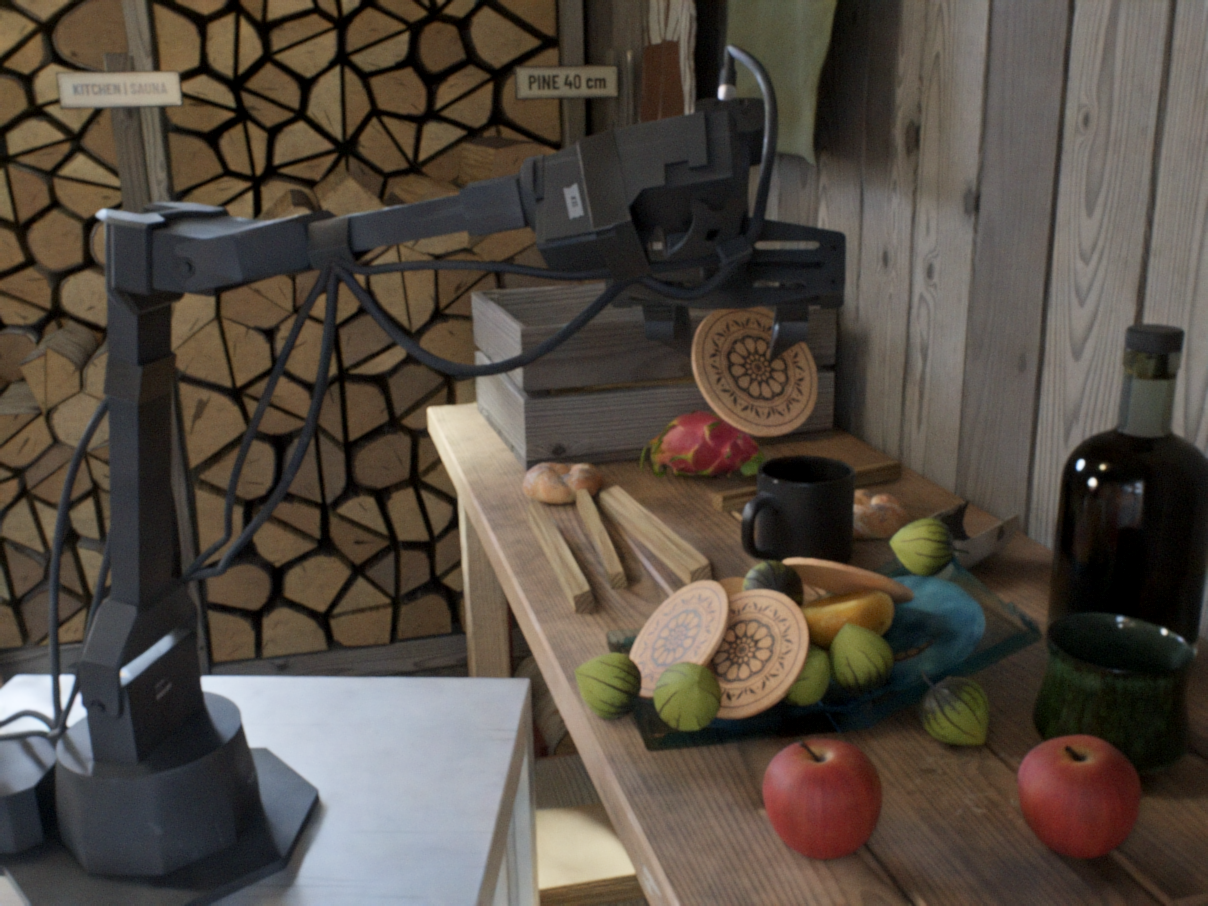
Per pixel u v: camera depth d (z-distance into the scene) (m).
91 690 0.777
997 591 1.043
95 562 2.489
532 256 2.335
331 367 2.300
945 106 1.268
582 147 0.658
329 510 2.420
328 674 2.479
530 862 1.091
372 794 0.904
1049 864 0.675
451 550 2.474
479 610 1.695
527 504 1.289
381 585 2.446
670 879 0.667
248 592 2.384
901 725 0.826
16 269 2.815
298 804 0.877
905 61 1.340
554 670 0.927
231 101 2.509
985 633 0.962
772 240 0.750
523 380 1.373
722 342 0.831
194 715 0.859
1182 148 0.940
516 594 1.076
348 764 0.945
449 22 2.753
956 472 1.316
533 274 0.664
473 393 2.382
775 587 0.868
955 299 1.284
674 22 1.883
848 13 1.461
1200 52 0.913
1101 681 0.729
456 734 0.987
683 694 0.784
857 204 1.485
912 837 0.702
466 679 1.080
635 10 2.308
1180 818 0.714
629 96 2.292
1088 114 1.046
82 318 2.643
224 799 0.820
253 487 2.330
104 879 0.796
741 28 1.594
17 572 2.446
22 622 2.526
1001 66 1.164
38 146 2.540
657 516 1.246
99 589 0.819
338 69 2.554
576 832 1.545
